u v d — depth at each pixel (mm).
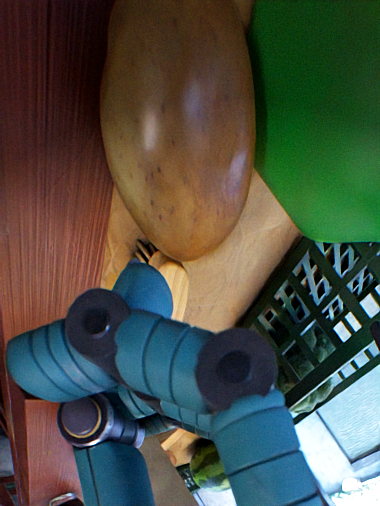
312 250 227
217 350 60
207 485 596
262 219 194
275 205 190
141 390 76
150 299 104
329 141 102
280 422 59
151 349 62
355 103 92
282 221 207
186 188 102
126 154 94
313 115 102
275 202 188
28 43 84
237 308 275
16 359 68
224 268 216
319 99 98
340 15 85
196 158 96
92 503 99
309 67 96
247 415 59
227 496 6398
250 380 59
